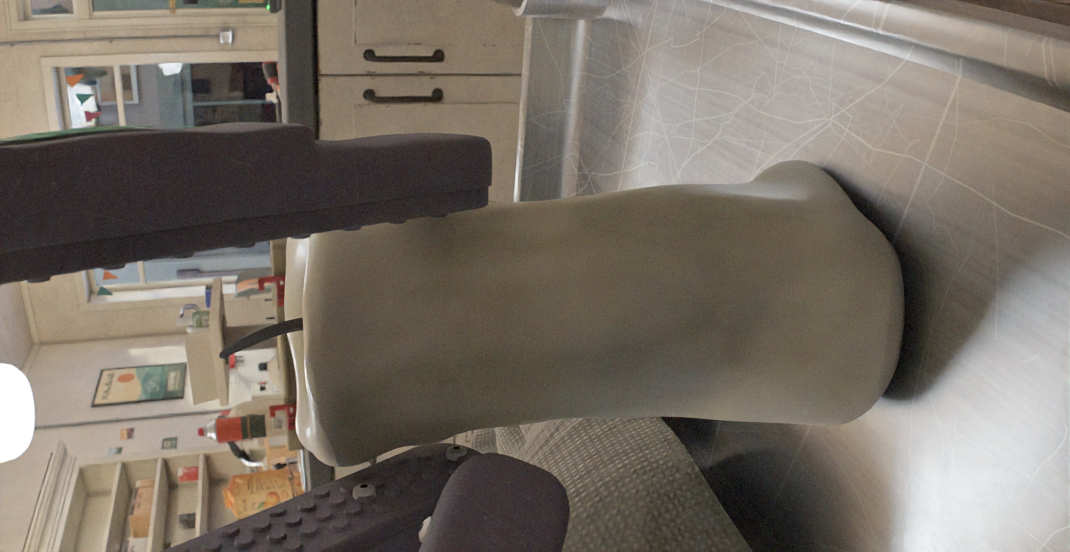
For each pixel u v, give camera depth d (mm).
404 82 1255
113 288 6302
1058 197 117
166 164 85
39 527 3886
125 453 5038
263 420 1821
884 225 156
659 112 245
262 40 5700
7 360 5421
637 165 262
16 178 73
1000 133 126
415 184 114
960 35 107
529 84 298
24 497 4553
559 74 300
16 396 2726
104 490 4651
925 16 113
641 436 208
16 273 75
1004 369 129
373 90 1245
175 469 4743
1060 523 119
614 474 201
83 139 78
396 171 112
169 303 6316
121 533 4333
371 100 1218
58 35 5226
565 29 293
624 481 198
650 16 245
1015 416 127
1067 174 115
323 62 1202
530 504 106
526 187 316
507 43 1274
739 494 215
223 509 4654
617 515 194
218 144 90
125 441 5149
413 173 114
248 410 1926
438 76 1268
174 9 5412
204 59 5612
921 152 144
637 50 255
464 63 1271
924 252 146
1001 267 129
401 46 1229
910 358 151
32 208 75
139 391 5657
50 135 79
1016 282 126
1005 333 129
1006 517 130
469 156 122
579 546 193
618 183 278
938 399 144
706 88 217
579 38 295
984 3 325
